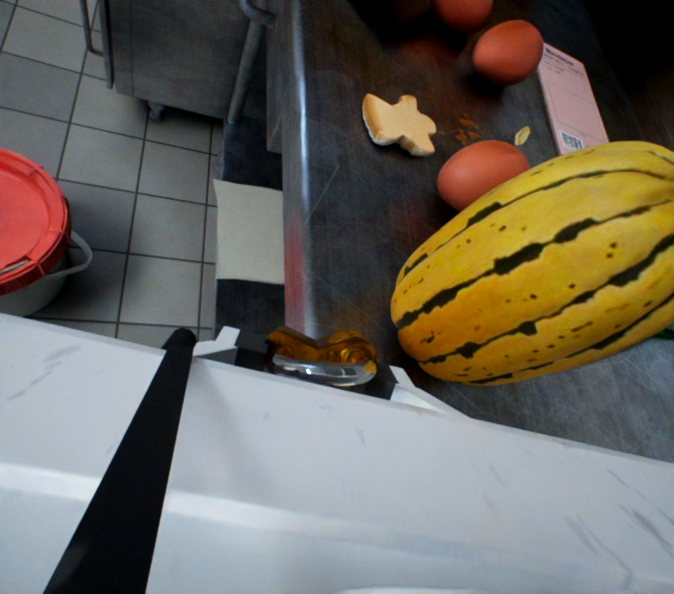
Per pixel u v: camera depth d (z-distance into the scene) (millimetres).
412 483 58
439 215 335
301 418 66
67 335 70
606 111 548
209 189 1308
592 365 342
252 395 69
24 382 55
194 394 64
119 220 1153
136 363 68
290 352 144
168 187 1253
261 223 1078
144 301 1098
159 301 1114
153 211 1204
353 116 339
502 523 55
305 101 323
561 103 491
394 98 371
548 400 307
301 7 367
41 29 1283
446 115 394
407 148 341
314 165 301
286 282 299
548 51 532
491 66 412
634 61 579
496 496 60
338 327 258
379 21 409
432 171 353
